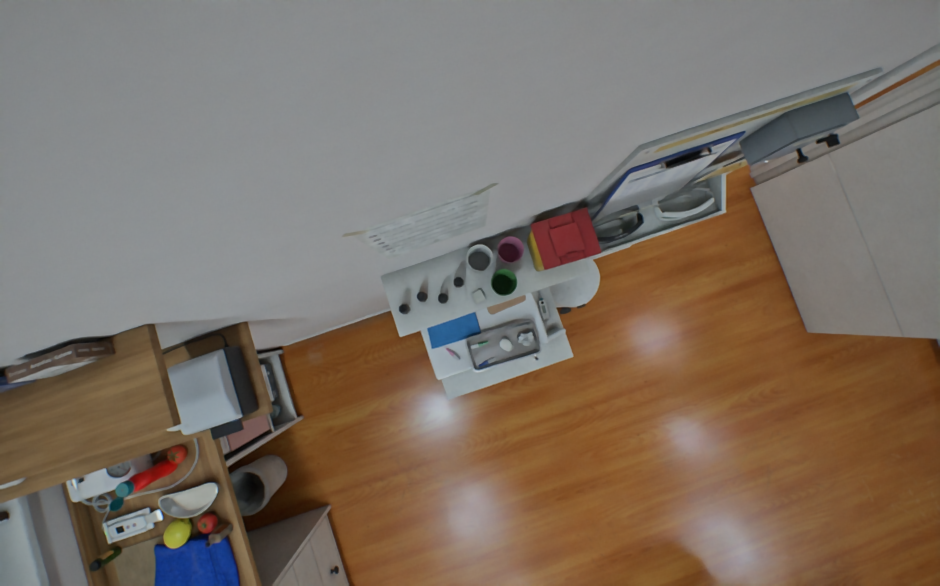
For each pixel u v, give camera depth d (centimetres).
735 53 44.6
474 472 231.4
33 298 45.7
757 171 238.3
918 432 232.0
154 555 146.8
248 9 19.9
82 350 68.4
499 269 113.1
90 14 17.4
